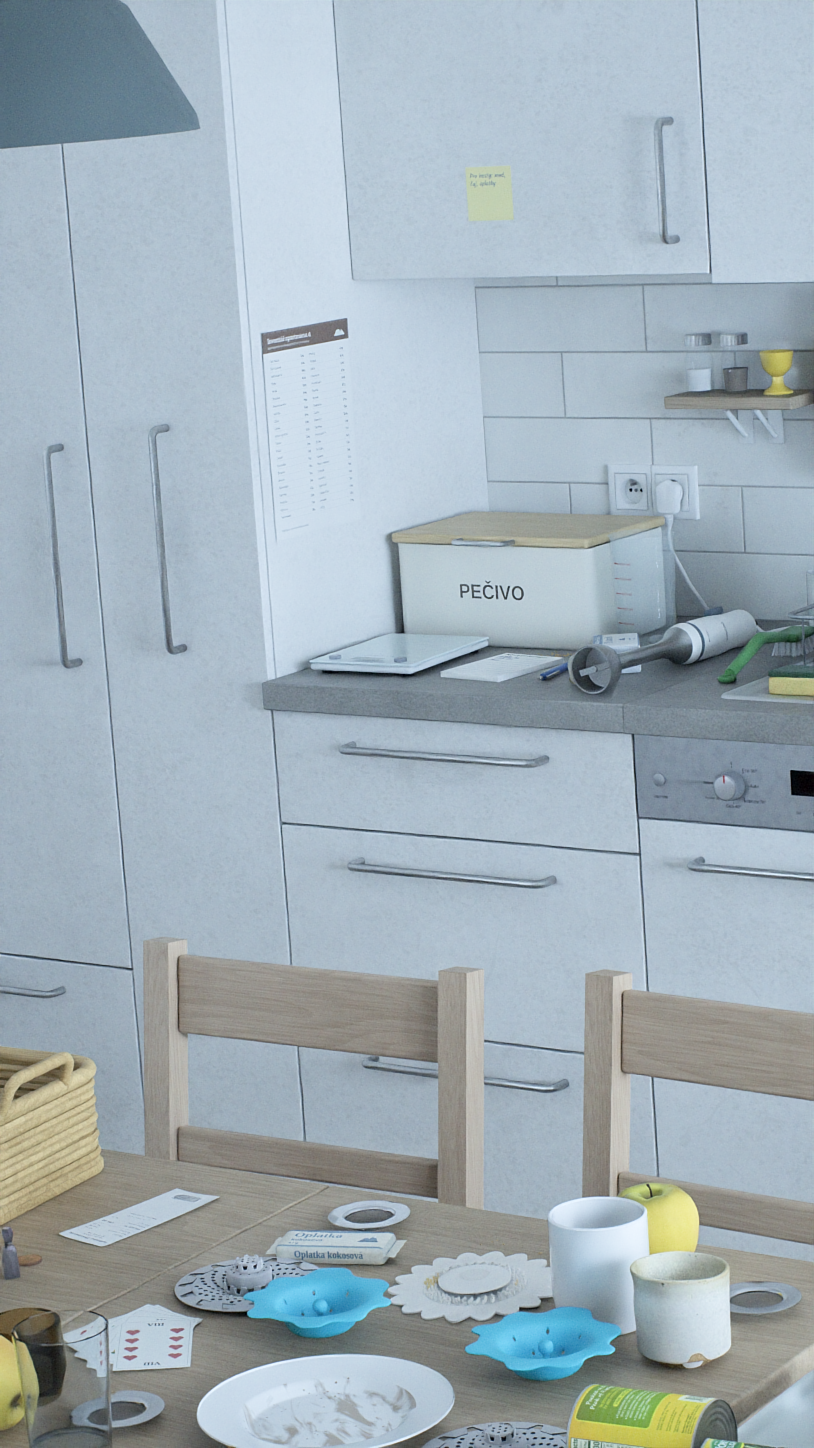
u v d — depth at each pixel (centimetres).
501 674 487.7
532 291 532.4
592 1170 354.7
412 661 495.6
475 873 486.5
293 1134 514.5
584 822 474.5
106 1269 310.1
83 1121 333.9
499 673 488.6
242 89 487.7
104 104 264.2
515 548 508.2
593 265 487.9
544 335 532.8
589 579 502.9
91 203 501.5
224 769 508.2
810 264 468.7
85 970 531.5
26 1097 325.8
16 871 535.5
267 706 498.9
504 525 519.9
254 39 489.3
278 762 502.3
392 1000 363.4
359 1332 290.9
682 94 474.6
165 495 504.4
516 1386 277.0
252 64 489.3
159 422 502.4
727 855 462.6
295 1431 269.4
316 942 504.9
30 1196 327.0
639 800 468.5
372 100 503.2
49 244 507.4
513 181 492.5
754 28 466.5
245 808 507.5
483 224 496.8
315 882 502.8
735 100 470.2
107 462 509.3
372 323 516.5
